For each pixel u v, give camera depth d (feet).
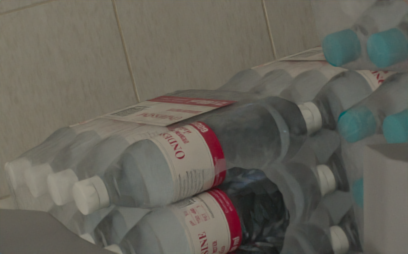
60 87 4.040
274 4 4.488
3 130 3.939
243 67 4.433
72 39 4.051
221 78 4.384
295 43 4.553
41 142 4.016
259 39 4.462
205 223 3.105
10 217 0.530
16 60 3.946
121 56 4.156
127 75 4.174
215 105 3.327
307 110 3.315
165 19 4.241
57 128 4.044
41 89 4.002
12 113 3.952
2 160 3.944
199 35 4.321
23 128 3.977
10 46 3.931
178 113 3.343
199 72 4.332
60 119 4.048
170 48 4.260
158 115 3.394
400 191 0.565
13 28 3.933
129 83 4.181
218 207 3.141
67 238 0.462
